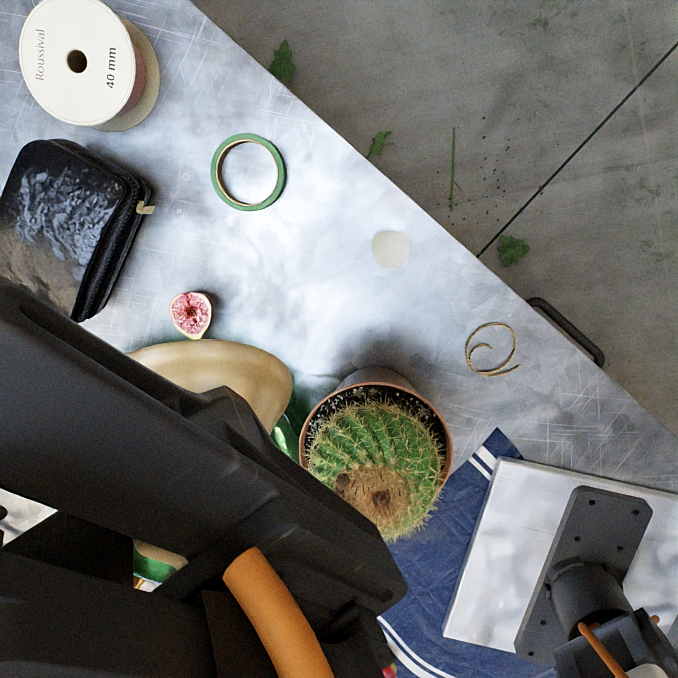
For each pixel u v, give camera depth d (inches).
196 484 2.99
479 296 17.22
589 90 46.70
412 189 50.34
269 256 17.46
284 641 2.60
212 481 3.02
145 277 18.03
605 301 51.71
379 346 18.00
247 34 47.82
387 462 12.89
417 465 13.04
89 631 2.10
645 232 49.61
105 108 14.92
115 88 14.75
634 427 18.02
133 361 2.96
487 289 17.14
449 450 15.06
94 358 2.72
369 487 12.83
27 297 2.31
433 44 46.75
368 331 17.88
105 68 14.62
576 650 14.93
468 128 48.42
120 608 2.31
